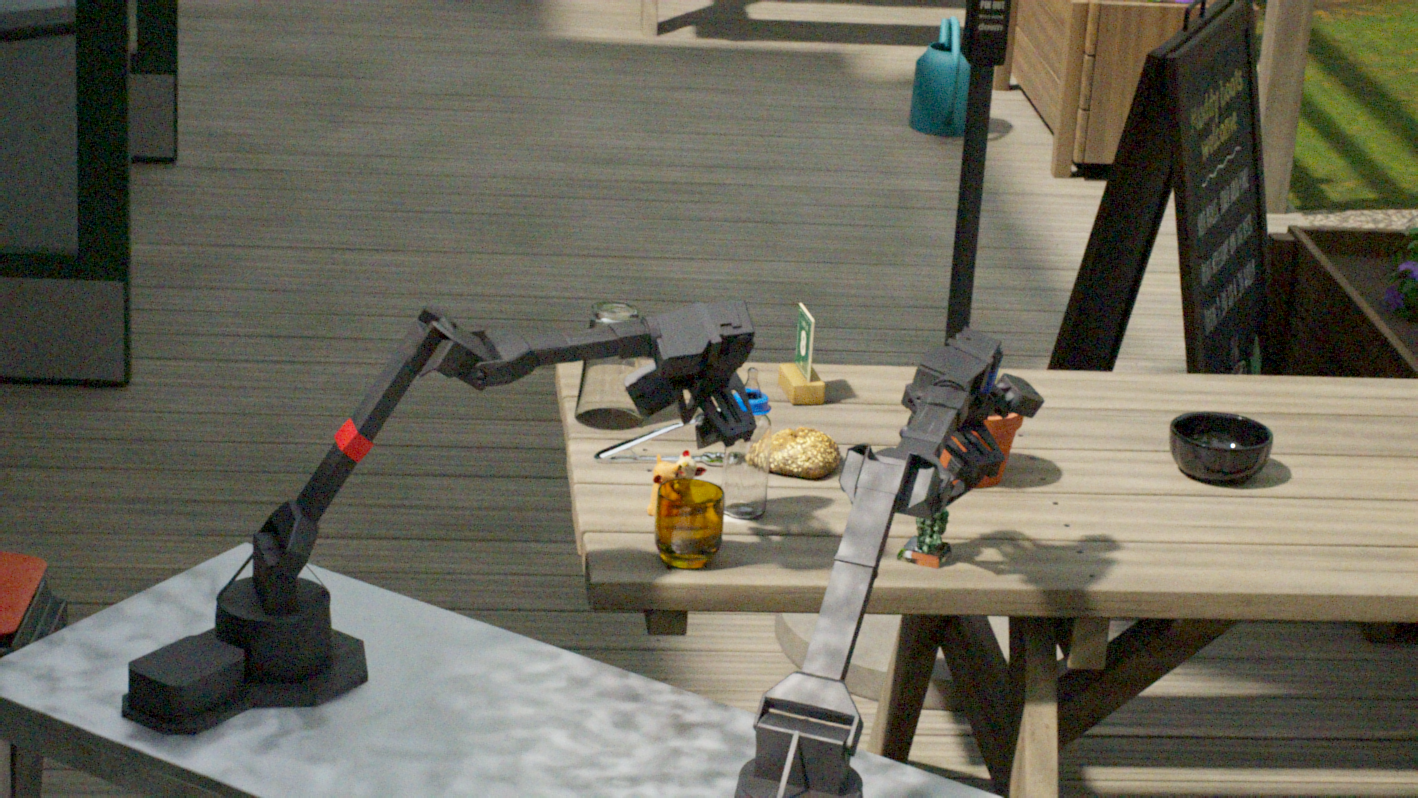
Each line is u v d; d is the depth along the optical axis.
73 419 5.853
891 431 3.990
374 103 8.012
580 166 7.598
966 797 3.233
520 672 3.443
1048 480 3.866
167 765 3.203
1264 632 5.285
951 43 8.089
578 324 6.525
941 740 4.832
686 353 3.379
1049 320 6.735
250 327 6.385
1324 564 3.673
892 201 7.486
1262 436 3.924
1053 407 4.116
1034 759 3.642
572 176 7.515
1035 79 8.190
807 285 6.855
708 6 9.215
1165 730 4.913
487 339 3.391
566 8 9.085
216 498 5.545
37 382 6.020
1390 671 5.170
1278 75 7.455
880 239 7.202
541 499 5.632
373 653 3.465
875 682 4.933
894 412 4.054
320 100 8.007
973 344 3.429
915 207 7.453
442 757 3.244
